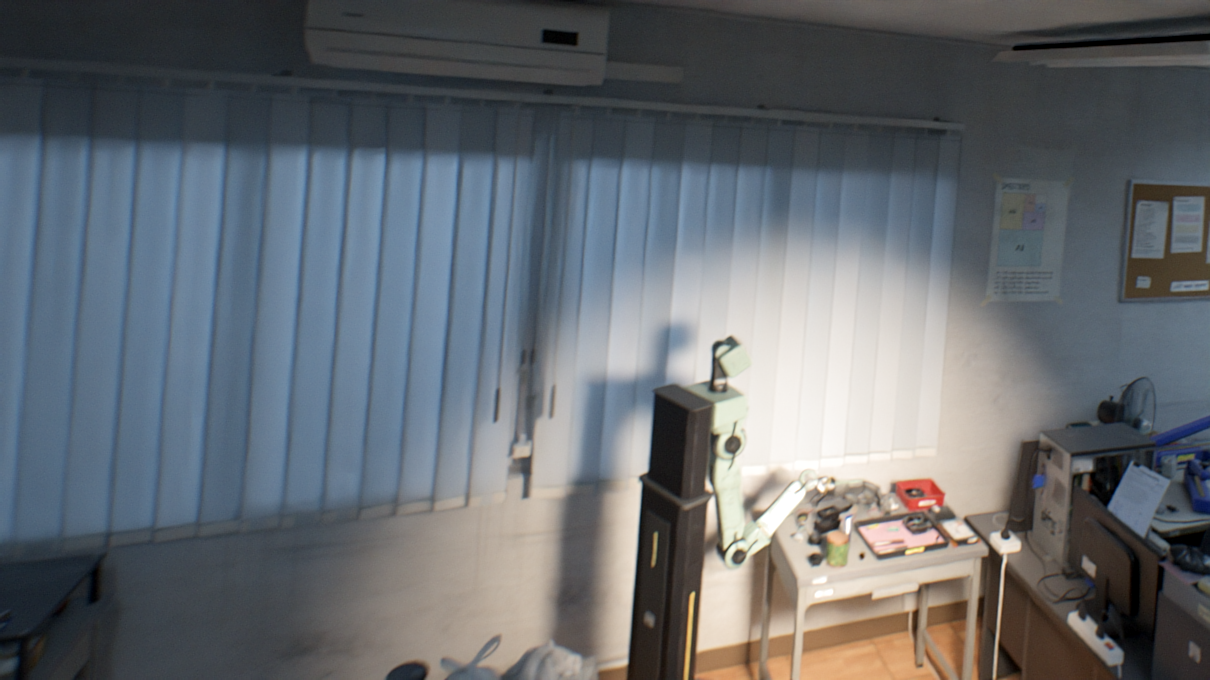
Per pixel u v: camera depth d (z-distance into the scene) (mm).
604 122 3045
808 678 3336
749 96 3323
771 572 3181
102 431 2500
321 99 2687
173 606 2643
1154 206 4146
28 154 2414
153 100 2516
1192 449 3992
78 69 2433
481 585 2997
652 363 3140
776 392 3348
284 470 2680
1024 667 3042
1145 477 3096
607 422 3089
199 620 2671
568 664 2184
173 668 2649
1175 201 4198
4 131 2385
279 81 2627
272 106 2631
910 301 3566
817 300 3396
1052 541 3032
